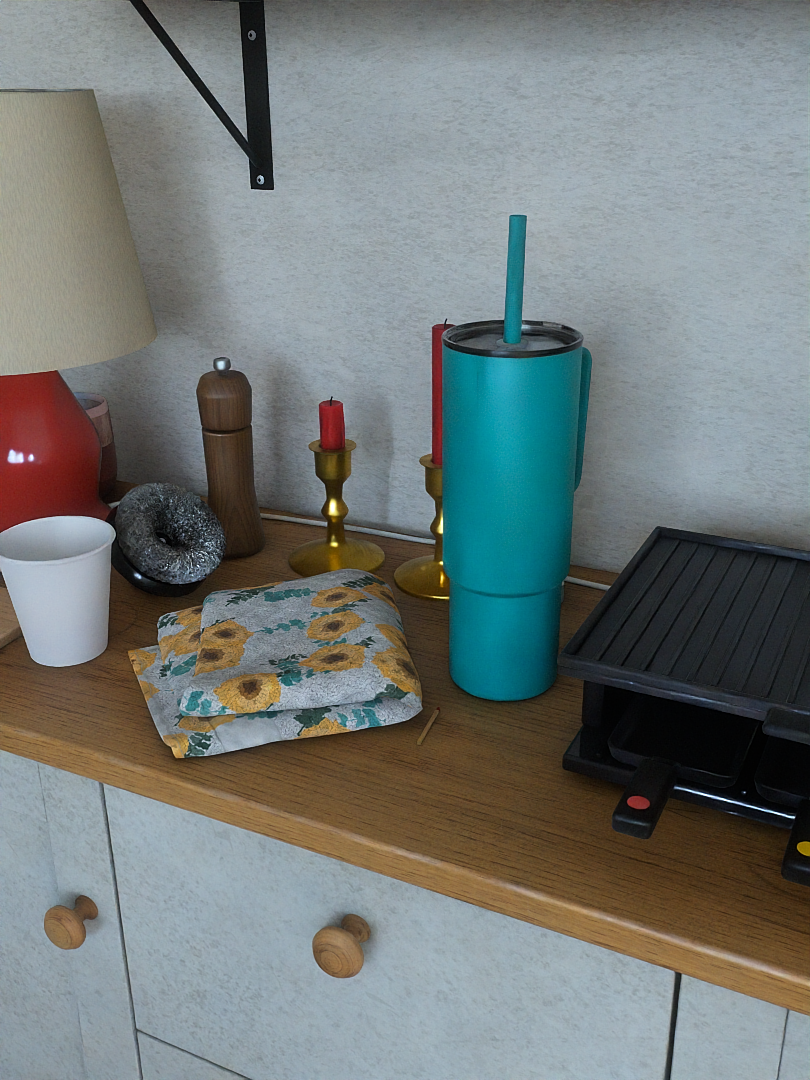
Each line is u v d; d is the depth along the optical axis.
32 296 0.881
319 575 0.938
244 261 1.075
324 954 0.680
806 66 0.805
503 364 0.696
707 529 0.962
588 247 0.922
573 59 0.875
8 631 0.889
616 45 0.857
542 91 0.894
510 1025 0.676
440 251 0.981
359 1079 0.758
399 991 0.710
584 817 0.681
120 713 0.795
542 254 0.941
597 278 0.928
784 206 0.844
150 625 0.917
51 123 0.869
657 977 0.613
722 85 0.834
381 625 0.830
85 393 1.179
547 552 0.753
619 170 0.889
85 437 1.011
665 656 0.684
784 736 0.602
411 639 0.890
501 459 0.721
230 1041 0.808
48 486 0.993
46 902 0.864
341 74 0.964
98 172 0.914
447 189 0.958
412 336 1.023
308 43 0.968
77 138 0.890
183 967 0.802
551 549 0.755
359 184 0.993
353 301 1.038
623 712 0.744
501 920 0.650
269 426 1.132
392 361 1.042
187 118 1.047
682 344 0.916
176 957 0.802
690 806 0.690
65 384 1.015
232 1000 0.790
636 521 0.989
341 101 0.973
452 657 0.814
